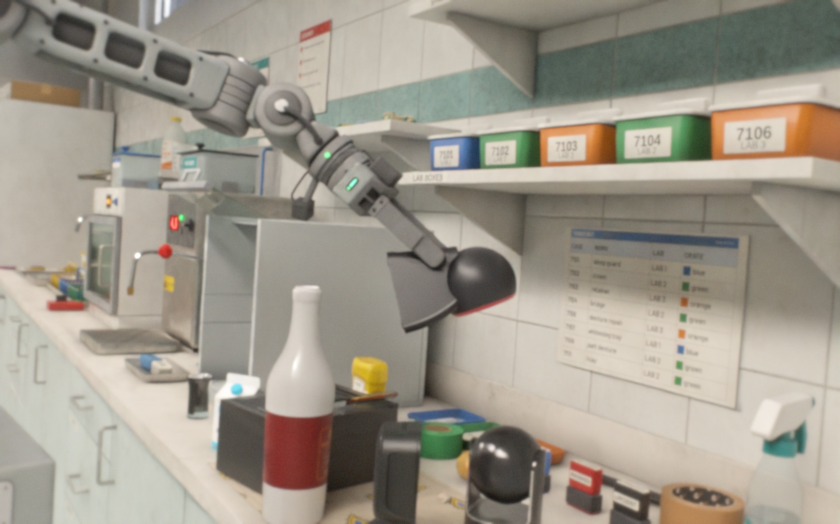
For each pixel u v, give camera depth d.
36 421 2.711
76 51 0.864
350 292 1.488
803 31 1.021
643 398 1.221
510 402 1.465
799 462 1.005
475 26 1.378
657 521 1.031
